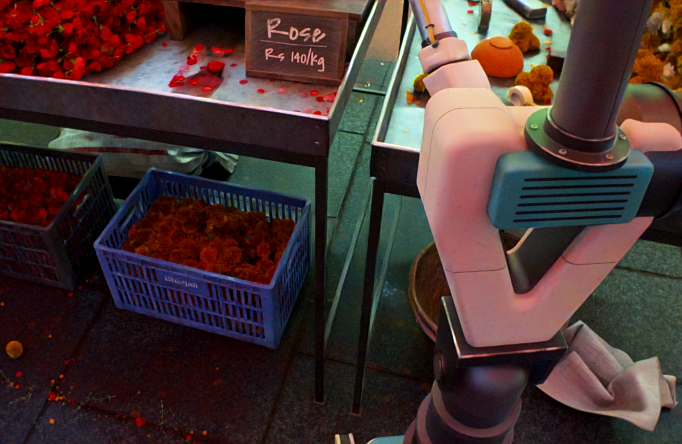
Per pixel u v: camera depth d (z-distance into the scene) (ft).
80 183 6.119
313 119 3.311
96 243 5.546
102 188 6.575
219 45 4.296
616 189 1.659
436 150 1.709
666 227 3.221
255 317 5.809
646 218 1.852
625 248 1.934
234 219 5.967
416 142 3.698
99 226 6.895
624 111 1.705
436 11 3.051
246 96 3.877
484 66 4.191
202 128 3.542
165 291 5.948
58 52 3.879
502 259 1.924
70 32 3.771
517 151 1.635
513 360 2.217
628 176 1.630
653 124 1.674
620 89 1.449
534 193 1.641
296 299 6.321
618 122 1.697
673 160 1.684
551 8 4.968
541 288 2.059
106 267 5.703
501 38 4.227
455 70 2.979
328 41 3.804
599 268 1.986
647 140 1.650
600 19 1.339
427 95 4.031
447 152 1.634
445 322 2.341
